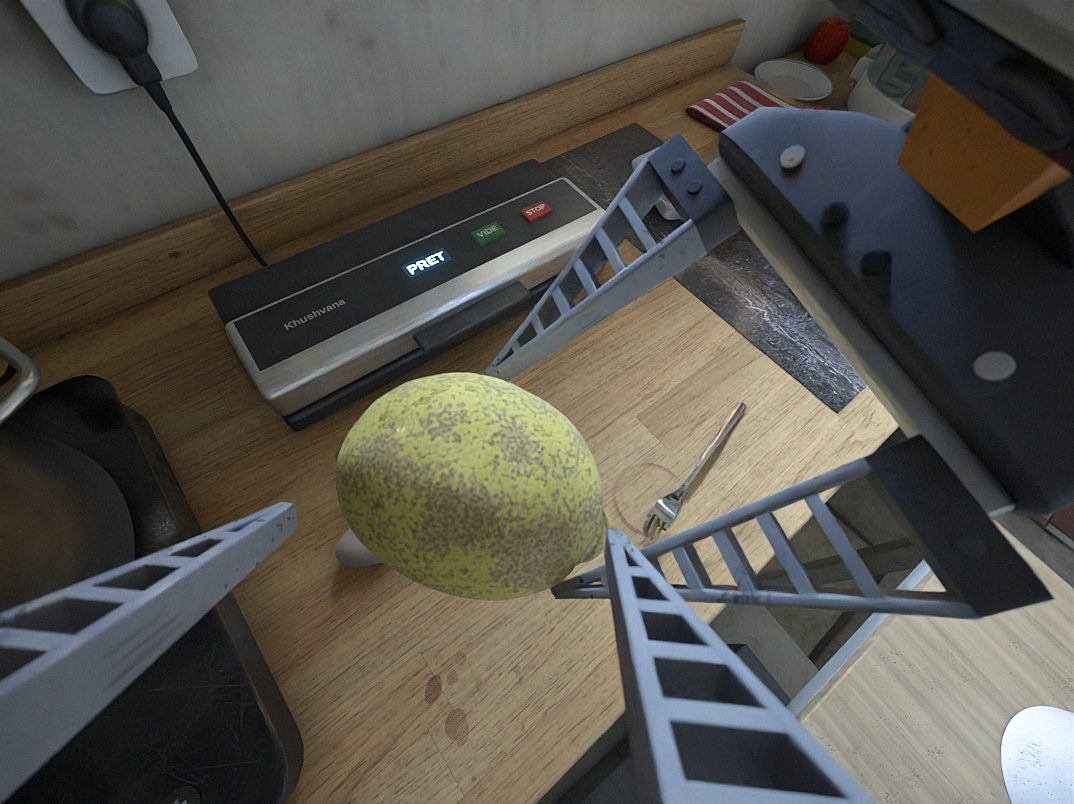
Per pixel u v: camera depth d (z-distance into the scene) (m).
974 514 0.087
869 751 0.407
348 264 0.415
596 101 0.646
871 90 0.719
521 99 0.574
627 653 0.078
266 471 0.379
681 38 0.686
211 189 0.403
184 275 0.464
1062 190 0.078
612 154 0.625
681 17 0.655
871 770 0.400
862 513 1.312
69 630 0.081
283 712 0.278
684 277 0.515
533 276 0.432
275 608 0.329
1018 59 0.055
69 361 0.421
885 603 0.092
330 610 0.330
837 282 0.108
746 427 0.423
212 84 0.383
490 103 0.562
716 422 0.424
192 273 0.468
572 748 0.297
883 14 0.071
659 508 0.378
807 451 0.414
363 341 0.362
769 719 0.062
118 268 0.423
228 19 0.360
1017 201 0.077
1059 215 0.079
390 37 0.441
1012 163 0.072
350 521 0.133
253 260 0.495
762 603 0.105
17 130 0.333
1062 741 0.385
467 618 0.332
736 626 1.008
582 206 0.457
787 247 0.121
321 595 0.334
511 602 0.339
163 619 0.084
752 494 0.391
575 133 0.648
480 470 0.119
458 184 0.578
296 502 0.367
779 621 1.157
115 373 0.417
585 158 0.617
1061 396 0.079
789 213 0.112
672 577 0.353
